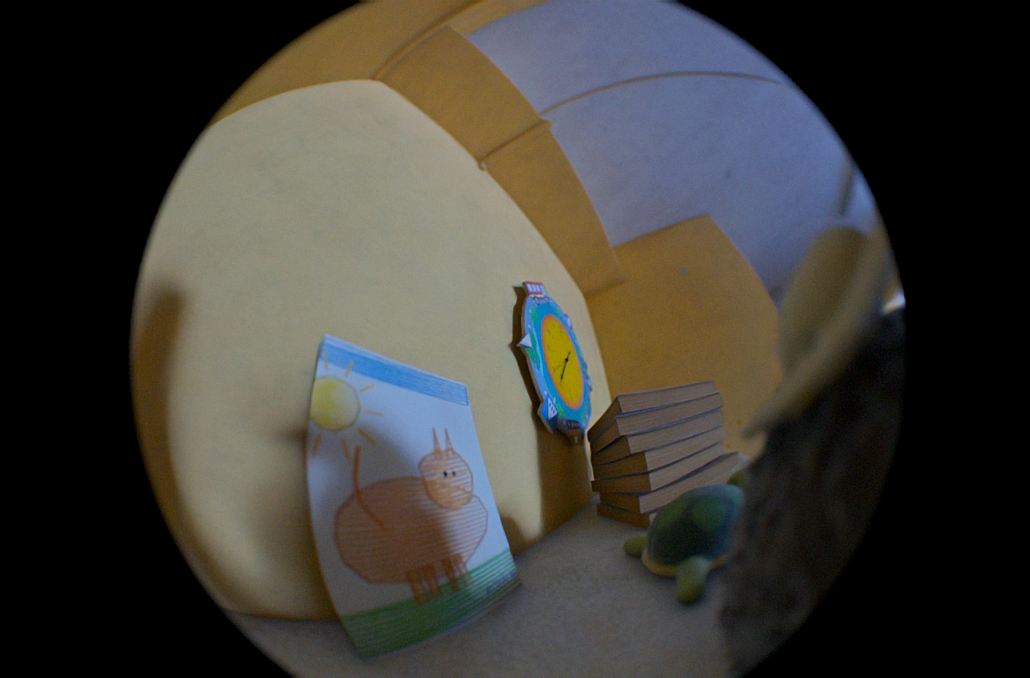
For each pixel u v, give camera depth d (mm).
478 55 189
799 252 813
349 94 120
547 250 821
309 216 113
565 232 816
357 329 148
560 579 135
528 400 340
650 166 681
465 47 156
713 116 311
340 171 139
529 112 379
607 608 80
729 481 128
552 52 246
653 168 687
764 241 892
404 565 82
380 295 175
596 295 1156
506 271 422
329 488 78
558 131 582
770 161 332
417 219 241
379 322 168
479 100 330
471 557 119
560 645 52
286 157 74
